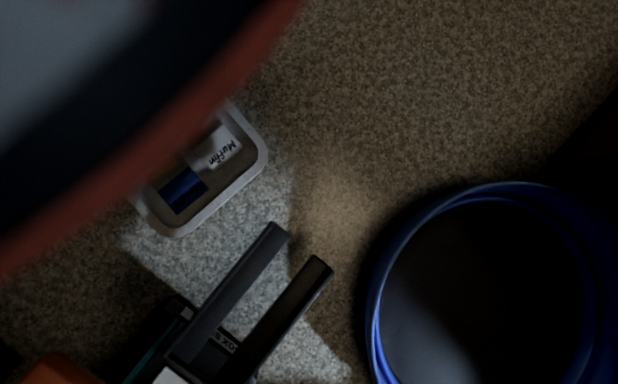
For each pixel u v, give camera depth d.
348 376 0.191
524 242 0.198
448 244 0.193
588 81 0.206
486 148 0.199
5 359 0.167
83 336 0.176
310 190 0.188
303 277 0.138
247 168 0.178
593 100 0.206
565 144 0.202
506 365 0.196
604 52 0.207
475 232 0.194
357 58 0.190
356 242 0.191
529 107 0.202
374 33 0.191
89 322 0.176
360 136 0.191
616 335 0.187
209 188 0.180
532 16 0.202
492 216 0.196
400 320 0.190
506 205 0.197
